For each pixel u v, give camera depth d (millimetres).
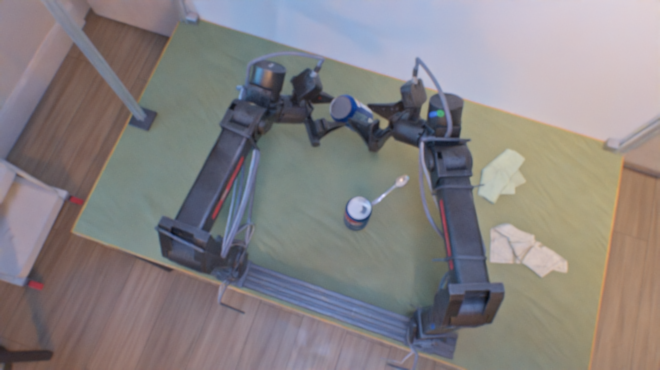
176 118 1352
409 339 1085
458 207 797
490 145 1342
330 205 1282
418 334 1031
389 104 998
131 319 1888
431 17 1122
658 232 2029
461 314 782
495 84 1277
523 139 1349
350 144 1336
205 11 1409
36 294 1912
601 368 1860
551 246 1257
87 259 1957
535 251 1247
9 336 1862
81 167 2077
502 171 1298
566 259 1248
